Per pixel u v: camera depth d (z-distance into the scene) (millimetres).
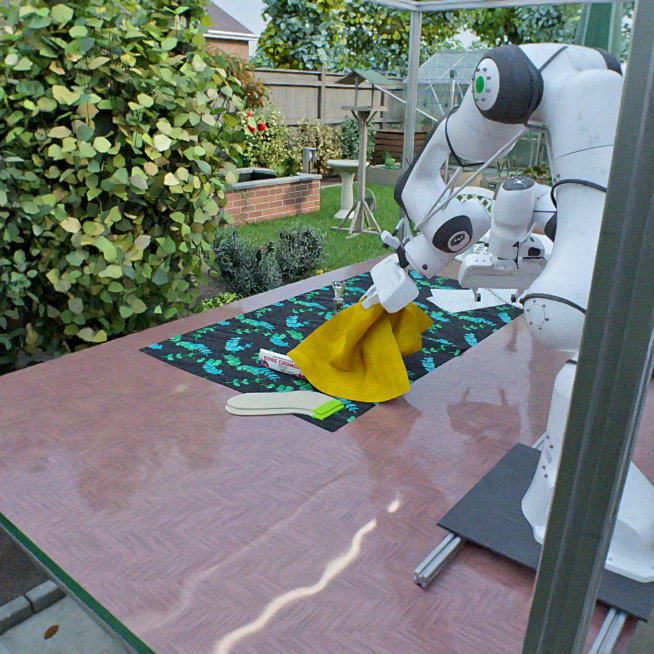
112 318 2505
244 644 712
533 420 1234
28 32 1988
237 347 1556
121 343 1566
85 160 1981
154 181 2209
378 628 739
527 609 769
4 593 1758
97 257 2190
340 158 10739
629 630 736
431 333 1661
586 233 744
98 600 767
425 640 723
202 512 941
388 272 1347
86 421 1191
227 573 821
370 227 6881
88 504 950
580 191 753
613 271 273
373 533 904
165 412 1234
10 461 1053
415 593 794
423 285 2102
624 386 283
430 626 743
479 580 817
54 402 1260
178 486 1002
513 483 984
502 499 944
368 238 6461
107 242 2057
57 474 1022
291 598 782
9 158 1872
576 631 333
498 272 1494
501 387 1374
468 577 822
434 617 756
